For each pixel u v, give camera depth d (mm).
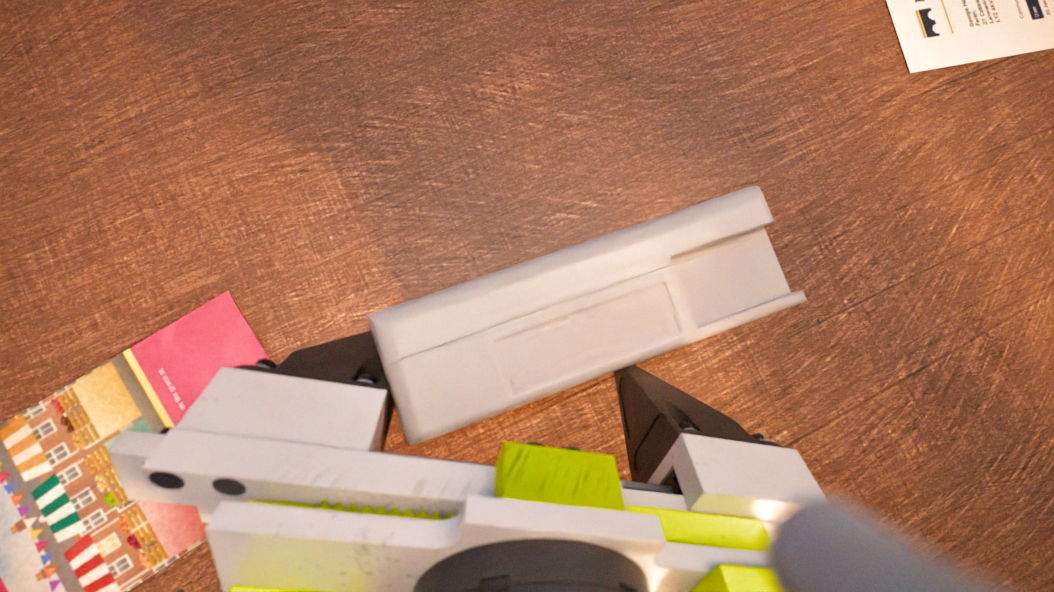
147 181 229
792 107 255
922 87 262
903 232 250
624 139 247
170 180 230
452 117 243
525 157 242
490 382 129
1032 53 269
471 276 233
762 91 255
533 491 98
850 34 263
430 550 94
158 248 226
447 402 127
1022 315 248
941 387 240
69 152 229
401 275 231
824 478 231
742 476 132
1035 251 253
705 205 141
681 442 139
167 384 217
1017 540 233
